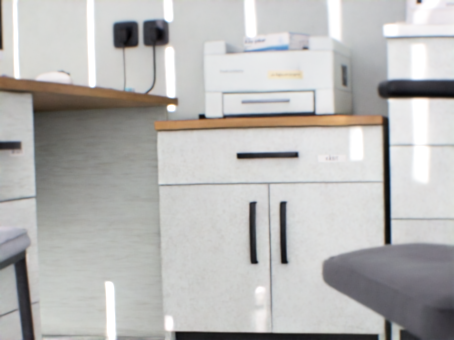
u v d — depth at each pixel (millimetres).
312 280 2927
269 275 2954
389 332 3069
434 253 1203
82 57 3457
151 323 3431
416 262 1166
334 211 2885
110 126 3373
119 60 3427
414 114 2756
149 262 3404
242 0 3302
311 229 2908
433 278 1007
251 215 2911
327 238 2900
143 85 3420
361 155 2846
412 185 2784
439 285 973
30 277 2285
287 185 2907
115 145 3377
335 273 1247
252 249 2923
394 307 1006
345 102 3069
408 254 1214
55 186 3446
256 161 2919
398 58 2745
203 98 3378
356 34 3230
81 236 3448
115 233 3418
